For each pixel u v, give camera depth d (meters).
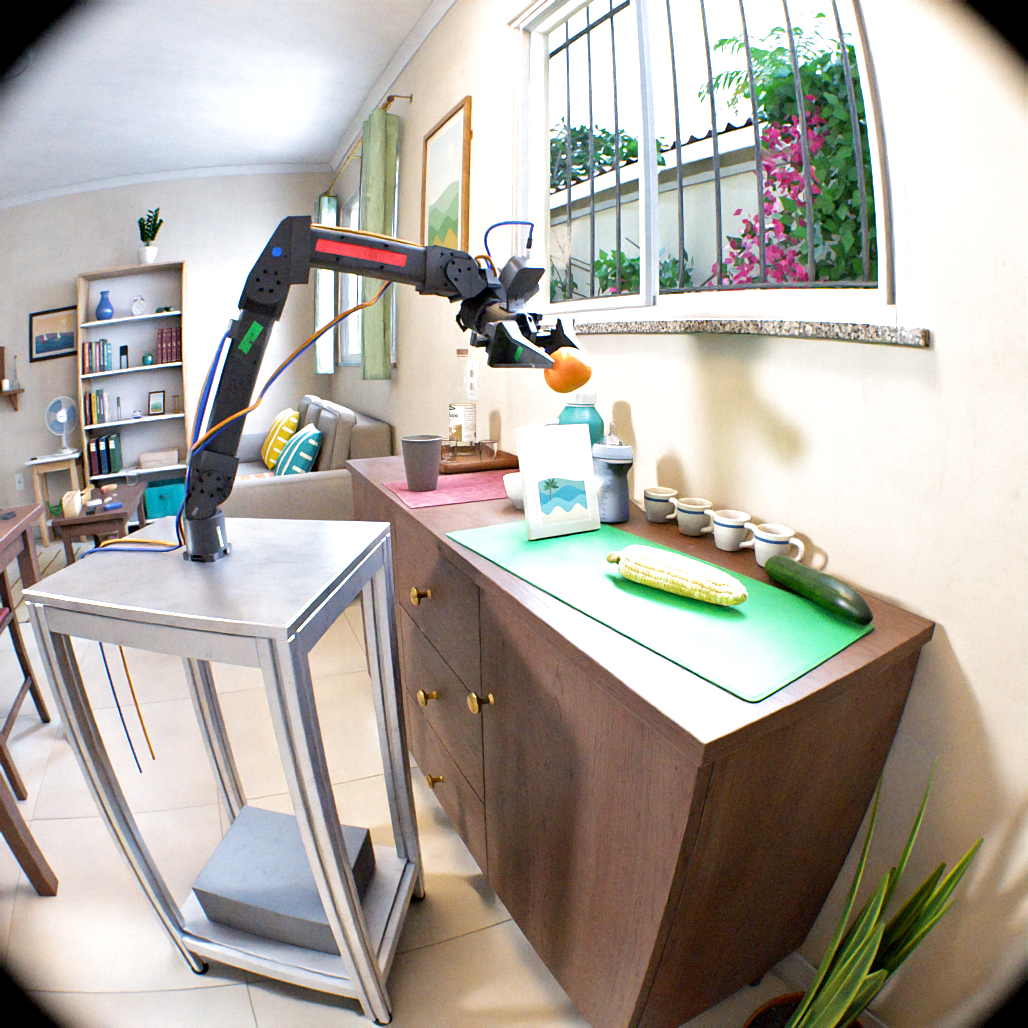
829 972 0.532
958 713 0.595
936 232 0.545
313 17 1.724
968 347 0.545
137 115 2.234
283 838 0.970
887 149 0.618
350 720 1.799
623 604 0.703
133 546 0.786
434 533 0.982
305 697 0.612
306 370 4.188
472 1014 0.834
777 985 0.839
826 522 0.788
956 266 0.533
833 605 0.635
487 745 0.916
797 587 0.702
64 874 0.956
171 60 1.777
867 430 0.705
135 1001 0.699
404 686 1.376
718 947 0.619
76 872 0.976
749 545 0.868
